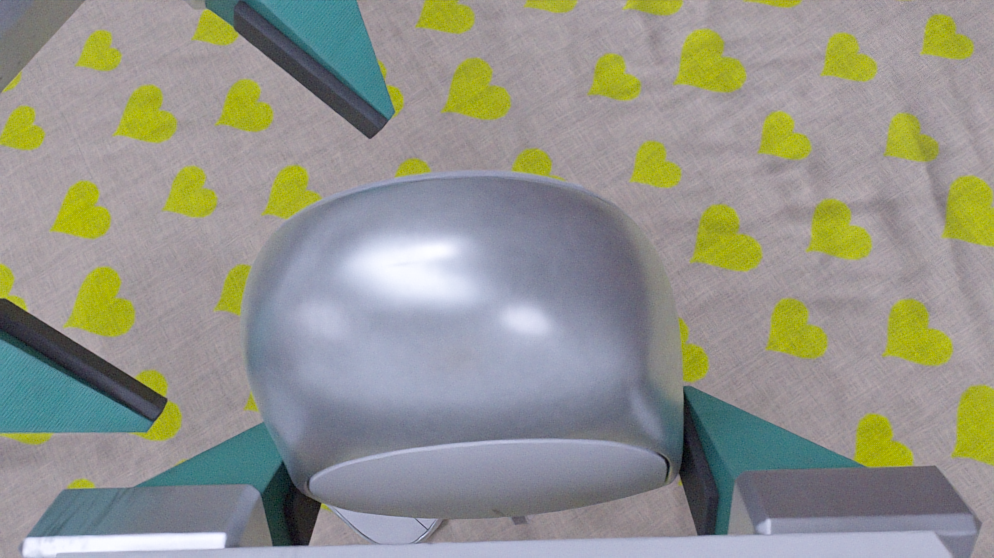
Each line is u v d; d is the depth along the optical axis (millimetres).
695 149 496
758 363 459
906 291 464
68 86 538
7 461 472
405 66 525
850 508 94
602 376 86
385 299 80
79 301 496
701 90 507
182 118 526
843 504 95
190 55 538
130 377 118
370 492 106
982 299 460
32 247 508
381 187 85
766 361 459
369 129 126
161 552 84
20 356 101
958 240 470
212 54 537
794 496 97
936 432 442
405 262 80
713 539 83
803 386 453
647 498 443
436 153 507
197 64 536
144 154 520
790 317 464
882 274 468
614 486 112
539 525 443
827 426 447
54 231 510
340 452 94
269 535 106
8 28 102
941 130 489
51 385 103
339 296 81
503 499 110
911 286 465
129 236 505
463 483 101
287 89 526
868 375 453
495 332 81
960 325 457
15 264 505
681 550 82
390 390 84
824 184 485
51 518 98
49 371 103
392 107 121
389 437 90
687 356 462
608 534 439
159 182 514
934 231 472
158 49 541
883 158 487
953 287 463
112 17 550
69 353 107
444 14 534
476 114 512
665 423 98
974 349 453
